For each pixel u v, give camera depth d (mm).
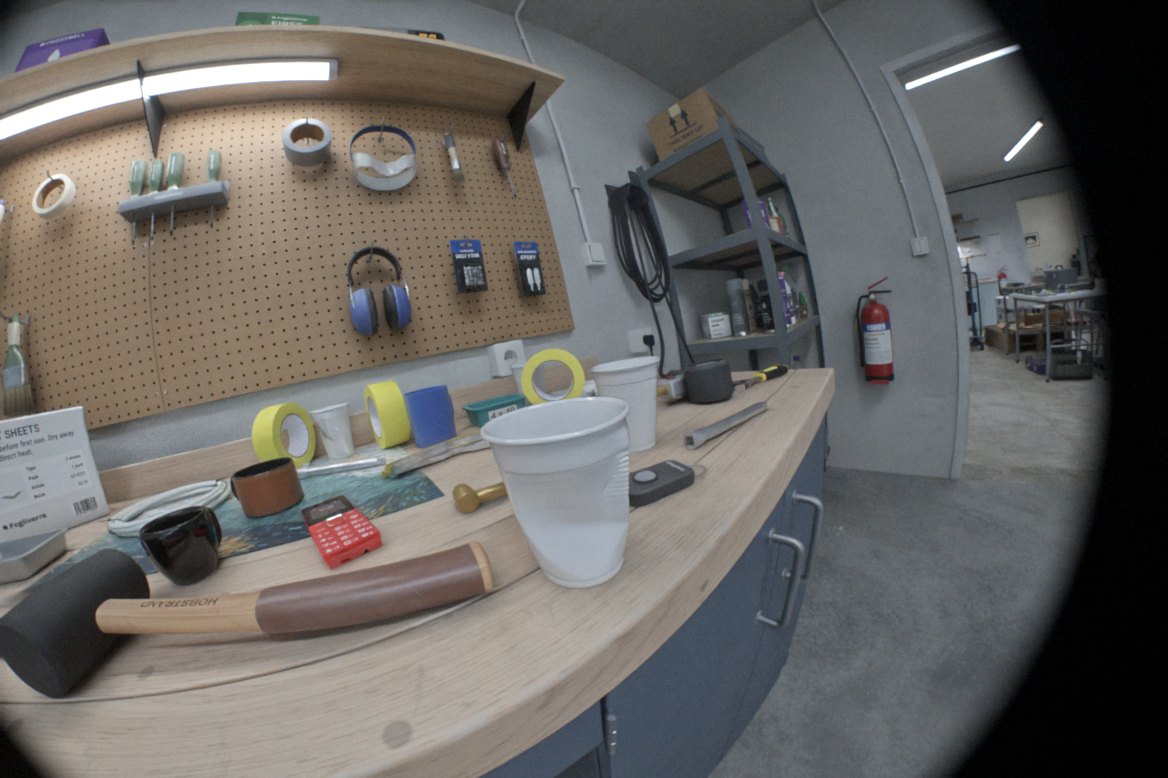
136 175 374
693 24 936
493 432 174
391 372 703
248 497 290
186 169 459
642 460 291
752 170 1105
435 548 213
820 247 1174
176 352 468
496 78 683
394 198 692
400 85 642
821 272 1204
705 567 144
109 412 388
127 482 384
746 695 295
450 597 143
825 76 808
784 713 374
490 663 108
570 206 981
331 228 624
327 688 94
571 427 195
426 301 723
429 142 735
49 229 297
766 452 226
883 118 671
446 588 143
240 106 503
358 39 465
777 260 1361
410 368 724
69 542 197
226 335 520
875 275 956
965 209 1899
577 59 1094
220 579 175
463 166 779
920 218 693
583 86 1086
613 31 1038
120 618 83
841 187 981
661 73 1323
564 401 199
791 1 644
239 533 255
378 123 670
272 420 450
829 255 1143
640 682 145
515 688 93
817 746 256
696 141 900
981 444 680
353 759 62
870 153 795
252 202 539
